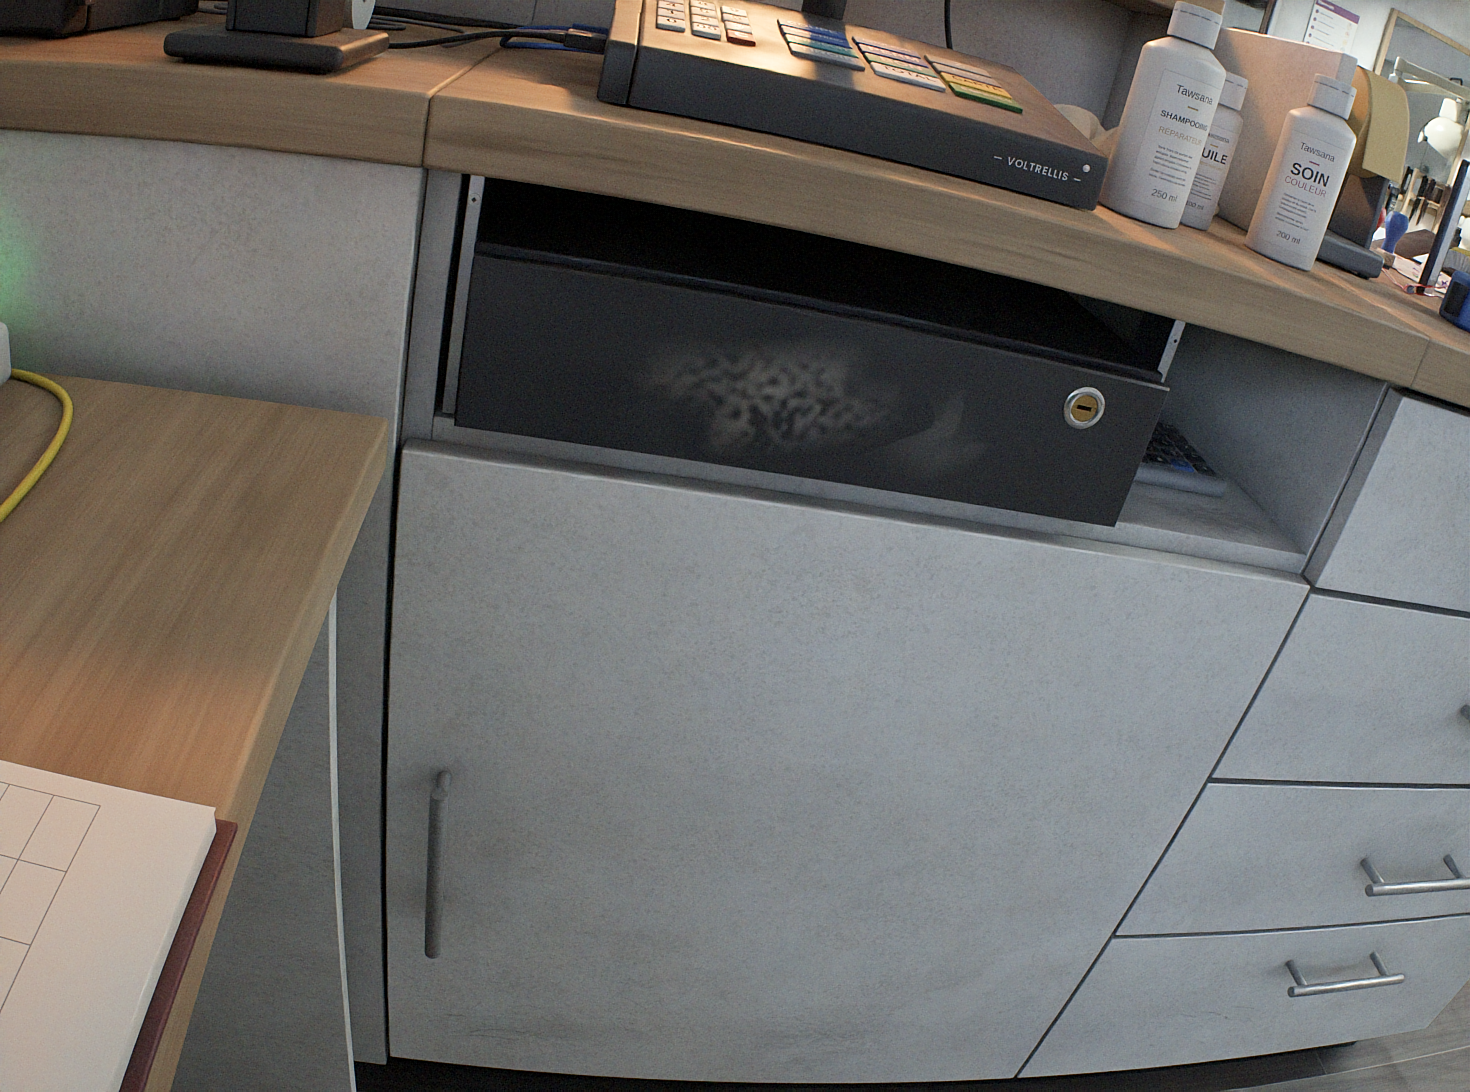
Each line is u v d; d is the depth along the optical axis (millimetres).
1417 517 672
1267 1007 984
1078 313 697
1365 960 972
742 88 544
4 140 453
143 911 230
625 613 640
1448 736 800
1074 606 674
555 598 630
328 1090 795
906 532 632
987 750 730
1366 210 795
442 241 535
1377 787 821
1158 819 794
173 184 482
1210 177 680
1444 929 973
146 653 329
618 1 606
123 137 466
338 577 436
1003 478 620
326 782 618
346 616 623
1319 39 4392
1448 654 747
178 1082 783
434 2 954
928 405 591
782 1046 895
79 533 376
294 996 724
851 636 666
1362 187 800
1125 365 608
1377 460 643
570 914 774
